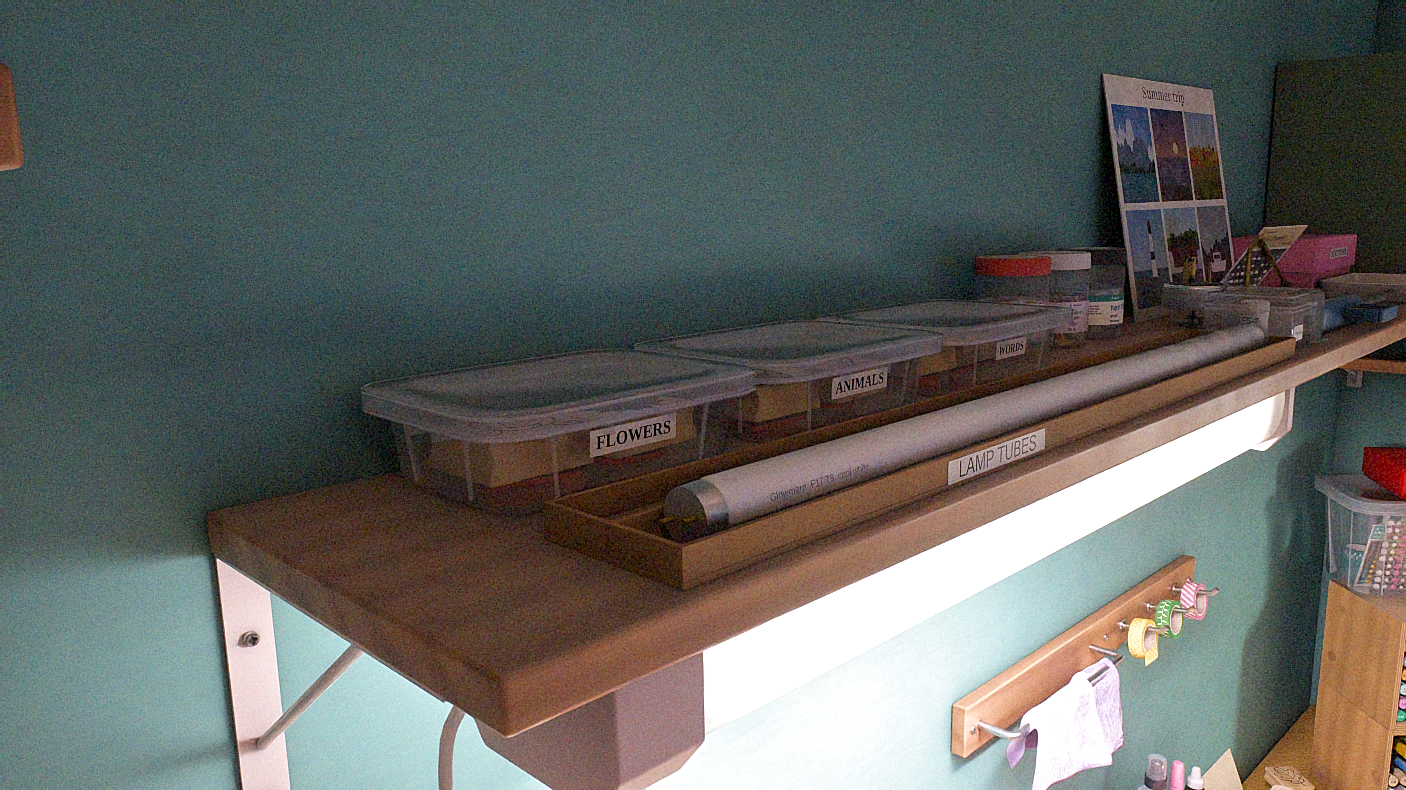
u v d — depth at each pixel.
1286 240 1.019
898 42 0.777
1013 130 0.909
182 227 0.440
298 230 0.475
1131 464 0.603
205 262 0.449
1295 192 1.355
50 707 0.427
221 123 0.446
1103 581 1.163
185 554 0.457
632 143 0.608
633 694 0.335
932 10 0.803
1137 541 1.218
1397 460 1.507
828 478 0.420
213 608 0.469
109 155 0.418
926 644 0.910
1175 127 1.126
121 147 0.420
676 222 0.640
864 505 0.421
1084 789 1.196
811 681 0.797
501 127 0.544
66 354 0.415
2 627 0.411
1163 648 1.321
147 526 0.445
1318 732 1.623
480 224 0.542
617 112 0.597
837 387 0.571
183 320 0.445
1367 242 1.305
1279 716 1.743
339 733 0.520
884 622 0.442
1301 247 1.194
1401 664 1.442
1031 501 0.503
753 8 0.665
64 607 0.426
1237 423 0.724
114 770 0.447
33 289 0.405
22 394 0.406
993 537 0.497
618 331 0.618
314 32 0.470
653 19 0.608
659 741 0.347
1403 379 1.697
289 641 0.496
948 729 0.956
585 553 0.390
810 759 0.808
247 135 0.454
